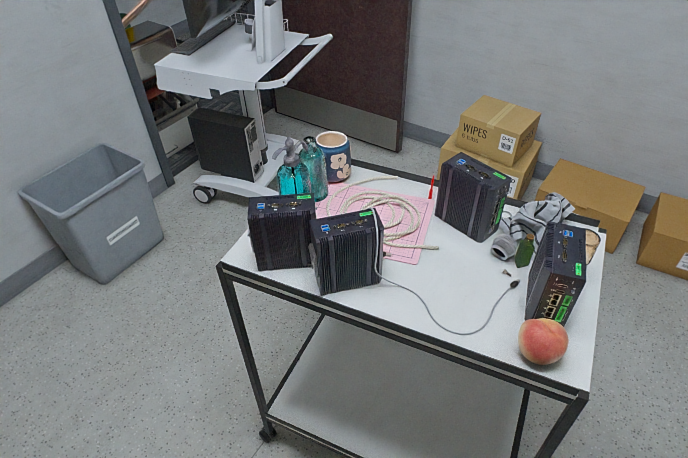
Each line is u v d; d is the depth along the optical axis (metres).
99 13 2.003
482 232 1.053
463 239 1.083
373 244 0.911
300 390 1.564
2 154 1.882
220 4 1.855
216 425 1.692
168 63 2.057
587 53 2.153
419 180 1.230
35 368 1.870
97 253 2.054
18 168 1.953
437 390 1.553
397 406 1.518
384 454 1.413
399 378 1.587
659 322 1.959
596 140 2.359
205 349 1.915
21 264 2.112
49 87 1.941
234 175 2.412
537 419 1.682
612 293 2.070
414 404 1.521
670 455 1.585
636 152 2.290
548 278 0.822
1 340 1.967
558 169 2.377
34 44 1.837
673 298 2.044
